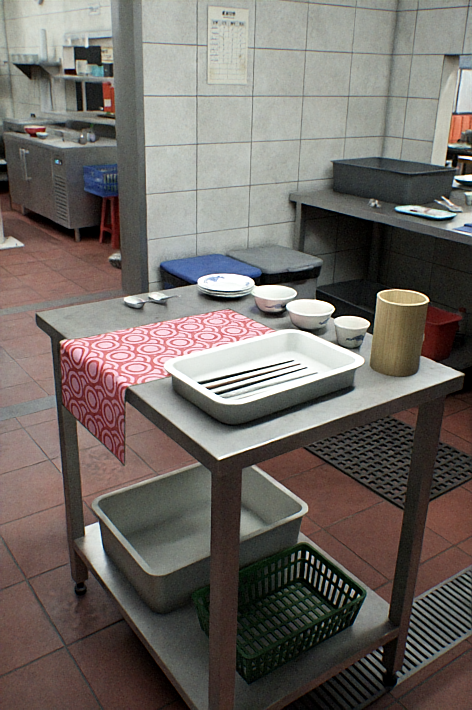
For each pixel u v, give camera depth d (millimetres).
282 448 1116
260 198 3290
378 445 2748
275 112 3176
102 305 1700
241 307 1711
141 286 3063
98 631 1821
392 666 1644
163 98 2830
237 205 3225
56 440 2745
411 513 1484
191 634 1558
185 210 3069
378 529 2256
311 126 3326
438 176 3145
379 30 3374
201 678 1446
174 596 1603
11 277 4848
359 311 3319
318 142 3383
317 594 1682
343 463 2620
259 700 1398
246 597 1671
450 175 3197
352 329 1438
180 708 1606
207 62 2889
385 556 2130
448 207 3004
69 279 4835
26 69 7551
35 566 2050
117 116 4207
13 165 6609
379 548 2165
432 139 3379
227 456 1049
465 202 3150
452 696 1654
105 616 1870
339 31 3235
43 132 6113
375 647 1561
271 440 1097
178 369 1267
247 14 2921
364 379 1323
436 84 3296
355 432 2843
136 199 2932
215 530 1150
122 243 4515
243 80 3016
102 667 1710
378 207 3048
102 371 1345
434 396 1323
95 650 1760
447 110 3365
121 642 1786
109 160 5755
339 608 1507
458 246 3380
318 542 2186
